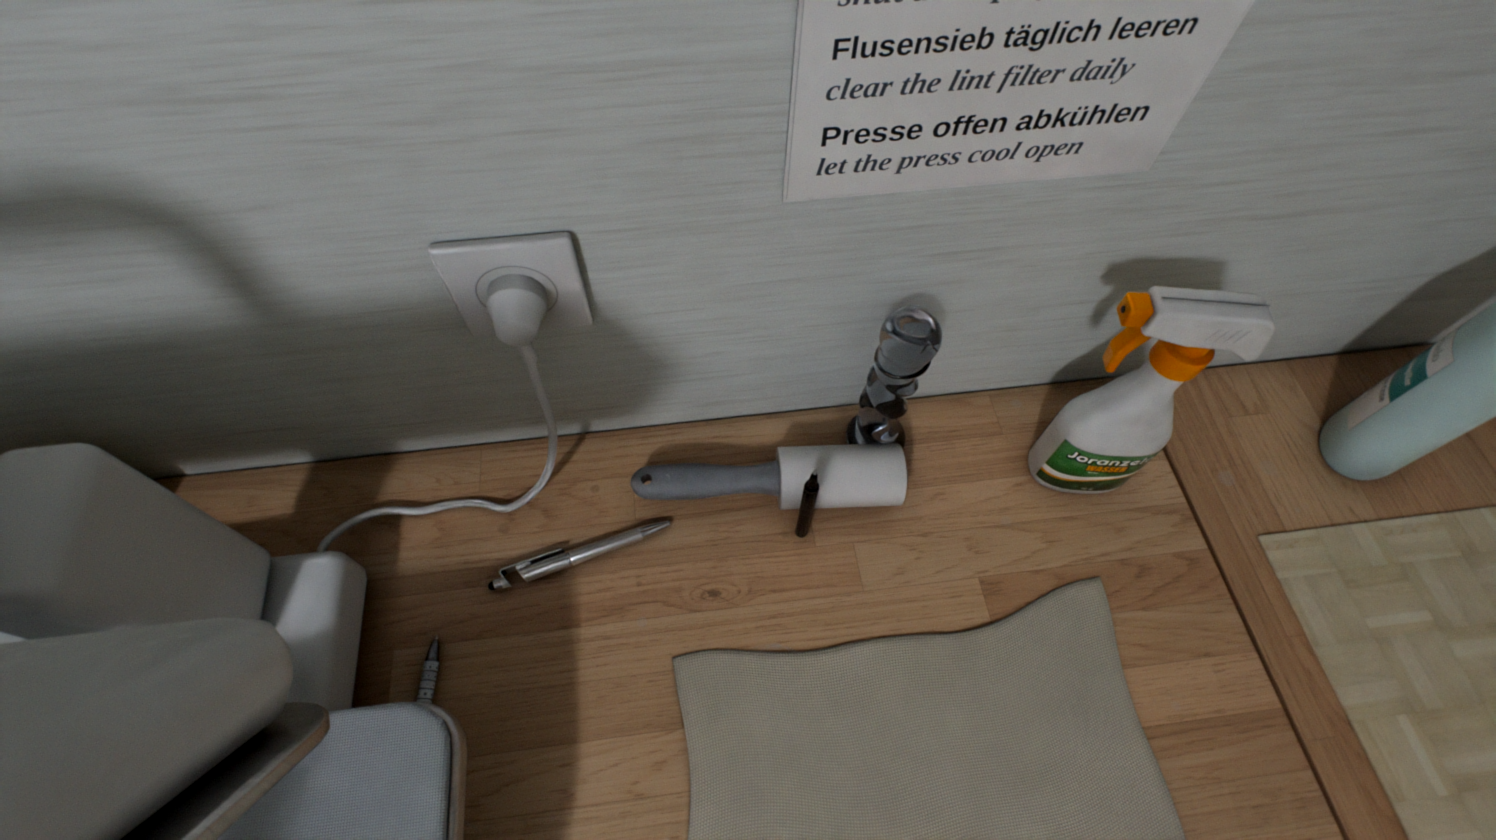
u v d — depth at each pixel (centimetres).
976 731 52.6
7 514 35.0
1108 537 60.0
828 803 50.3
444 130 36.8
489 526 60.0
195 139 35.5
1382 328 66.7
